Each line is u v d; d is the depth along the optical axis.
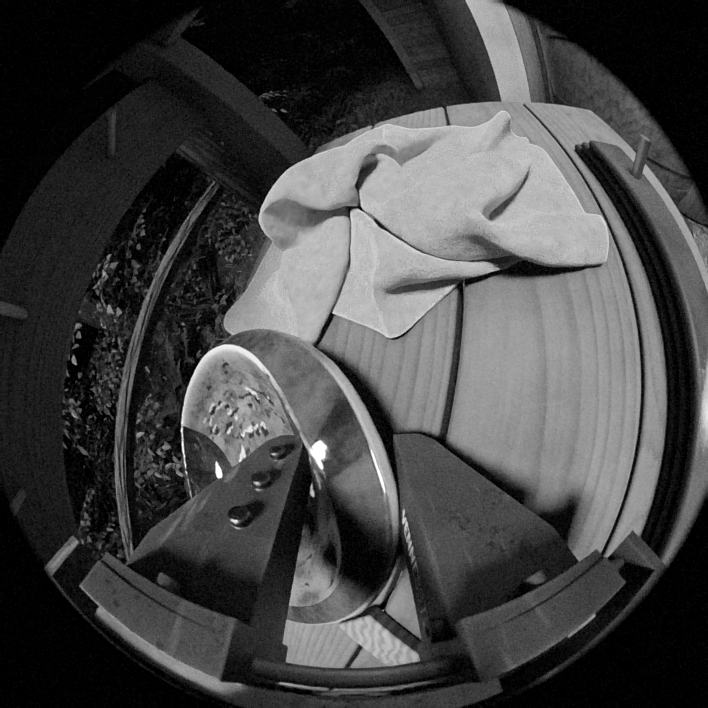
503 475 0.073
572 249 0.063
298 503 0.063
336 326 0.138
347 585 0.058
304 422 0.082
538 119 0.093
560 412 0.067
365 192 0.113
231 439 0.139
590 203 0.068
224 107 0.135
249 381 0.124
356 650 0.065
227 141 0.192
